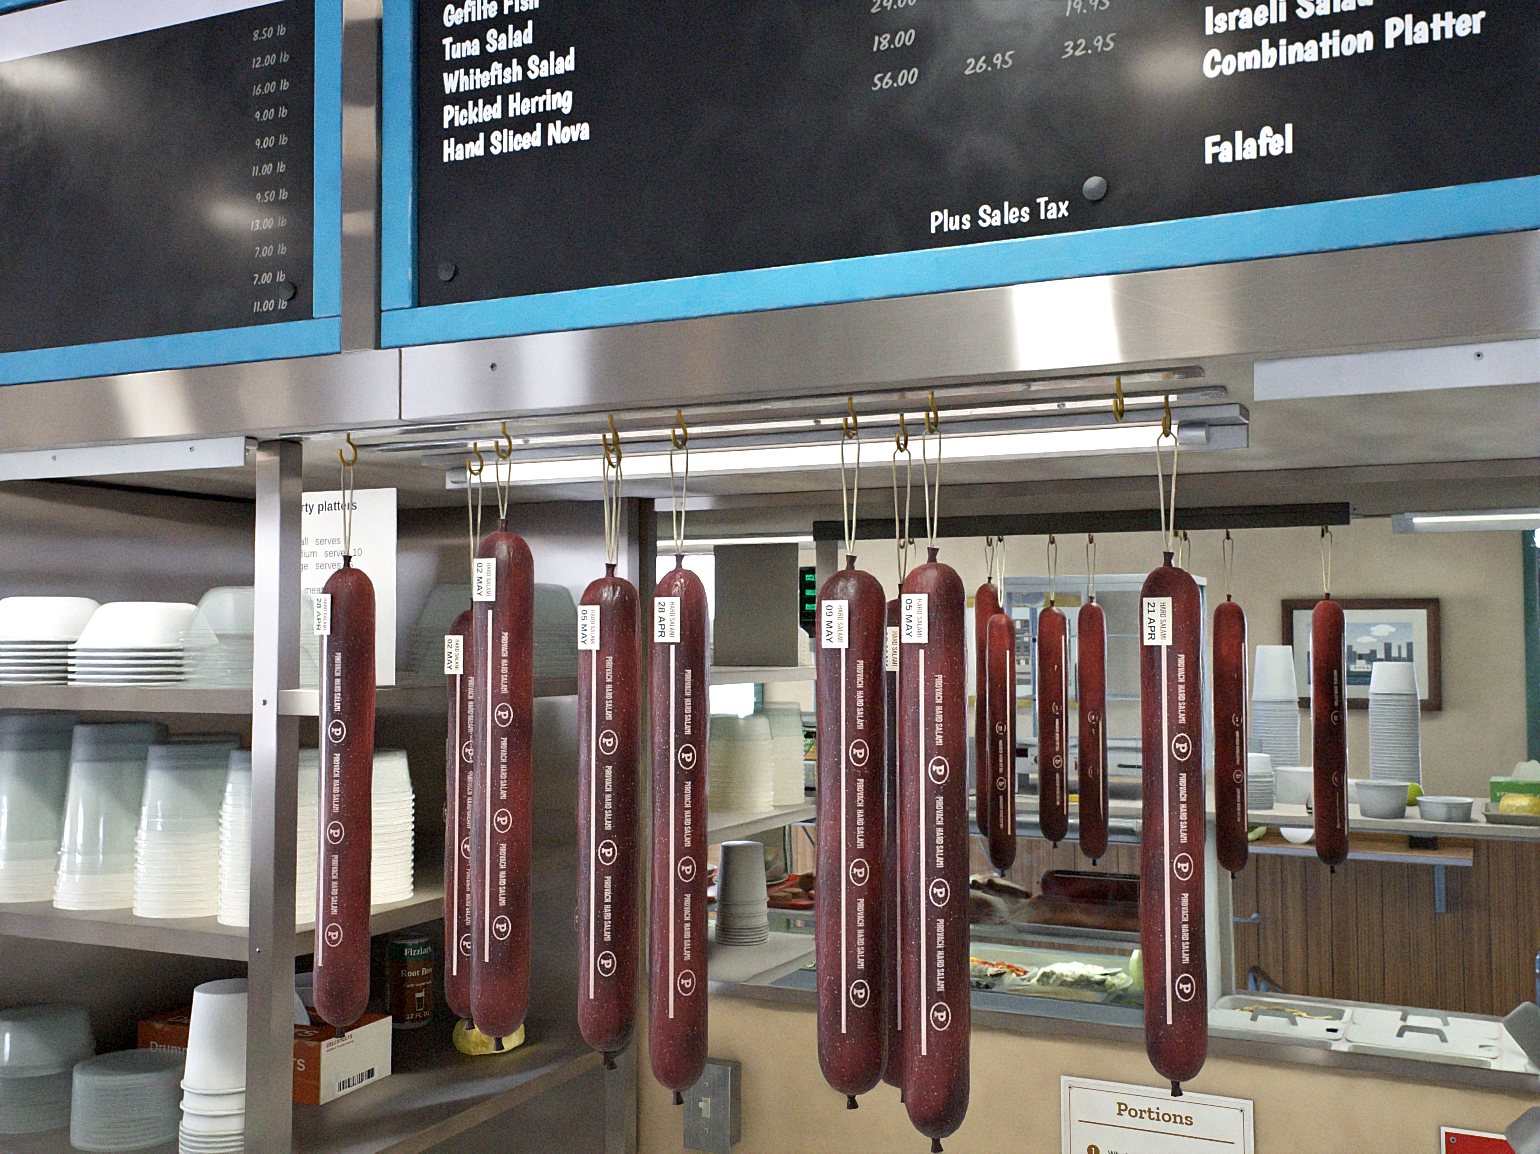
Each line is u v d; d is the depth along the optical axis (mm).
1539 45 983
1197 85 1074
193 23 1490
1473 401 1278
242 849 1566
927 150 1158
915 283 1150
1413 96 1013
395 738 2316
